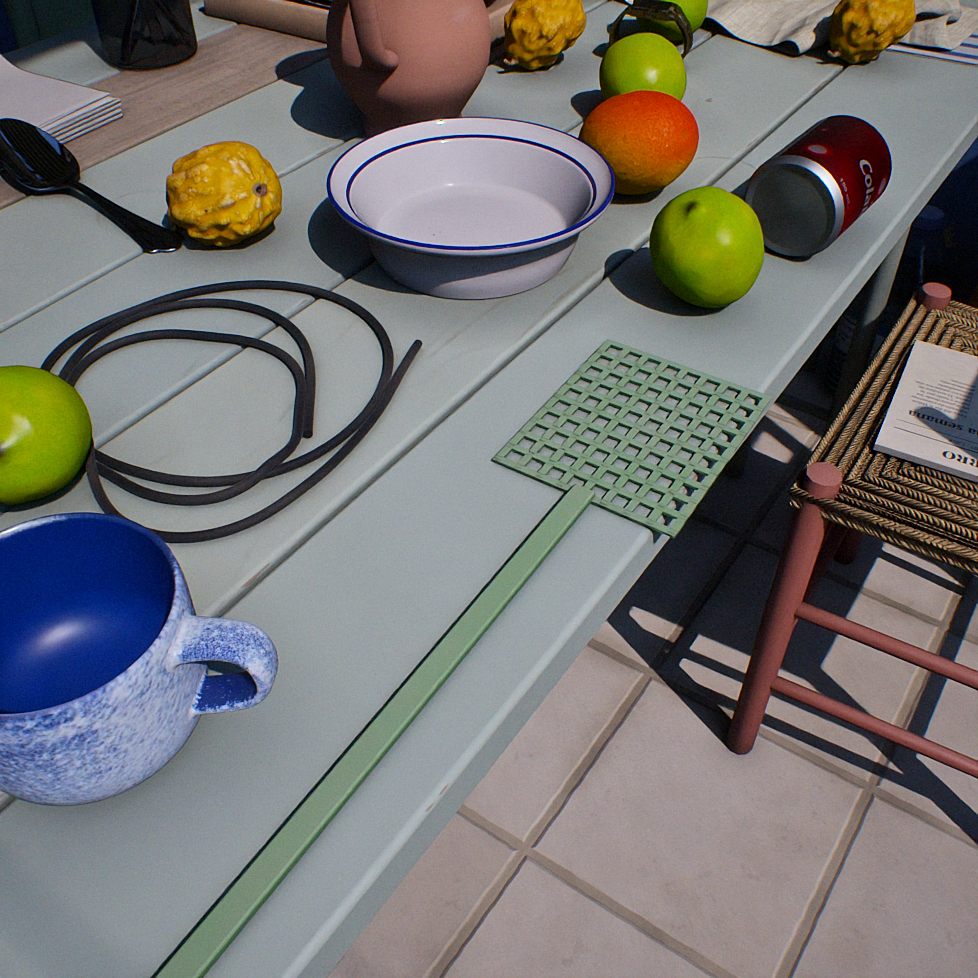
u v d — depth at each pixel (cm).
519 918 107.2
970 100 83.7
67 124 77.2
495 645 41.7
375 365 56.0
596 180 63.0
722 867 111.3
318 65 89.0
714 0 98.6
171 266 63.8
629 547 45.8
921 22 91.6
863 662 131.8
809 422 168.1
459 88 72.9
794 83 86.0
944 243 166.0
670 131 64.6
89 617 40.8
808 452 162.5
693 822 115.3
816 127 64.3
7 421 43.3
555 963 103.7
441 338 57.9
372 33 66.0
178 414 52.9
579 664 131.8
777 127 80.7
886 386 103.7
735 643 134.2
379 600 43.5
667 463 49.6
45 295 61.4
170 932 33.0
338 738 38.5
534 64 86.6
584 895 109.0
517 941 105.3
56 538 38.2
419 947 104.9
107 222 68.1
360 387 54.6
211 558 45.3
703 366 55.9
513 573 44.0
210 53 91.4
